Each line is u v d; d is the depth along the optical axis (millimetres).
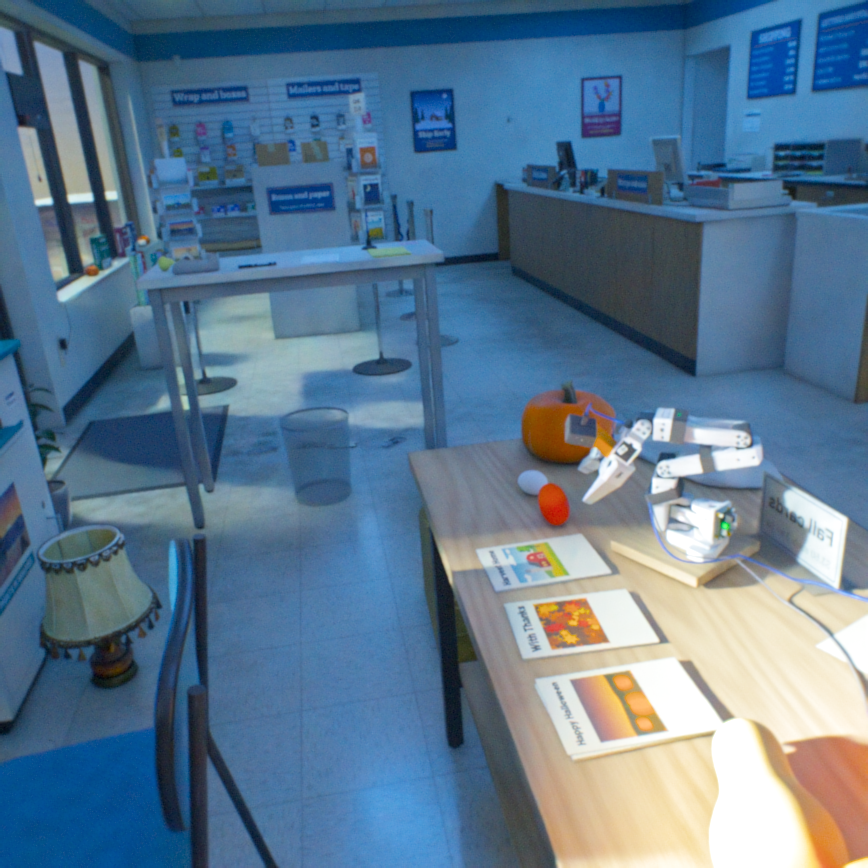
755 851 614
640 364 4853
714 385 4367
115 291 6039
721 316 4438
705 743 838
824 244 4024
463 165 8915
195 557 1295
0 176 4011
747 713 876
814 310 4169
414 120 8661
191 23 8021
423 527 2305
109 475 3717
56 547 2162
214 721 2054
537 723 885
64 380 4606
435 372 3055
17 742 2031
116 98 7454
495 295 7299
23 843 1165
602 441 1161
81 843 1157
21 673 2111
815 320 4171
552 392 1601
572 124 8953
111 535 2202
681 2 8697
